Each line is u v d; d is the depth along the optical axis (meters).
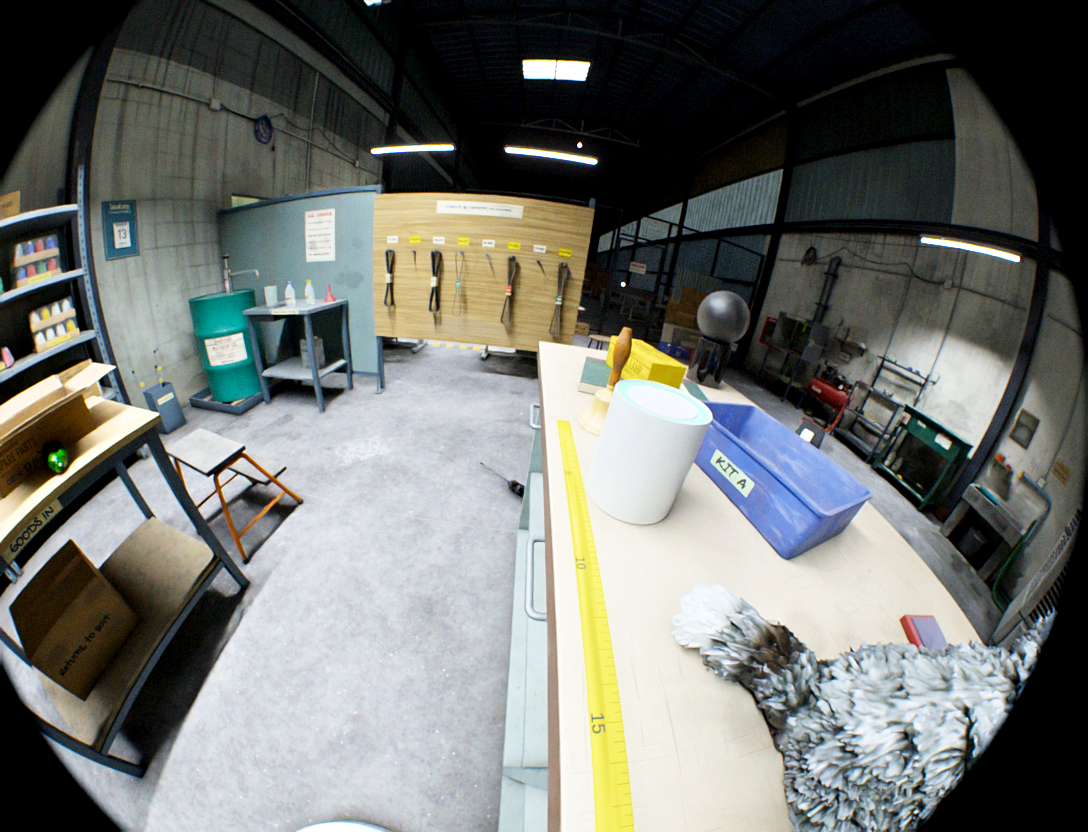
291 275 2.026
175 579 0.580
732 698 0.132
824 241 3.278
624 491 0.273
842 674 0.085
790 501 0.241
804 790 0.052
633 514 0.278
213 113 1.115
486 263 1.988
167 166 0.997
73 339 0.602
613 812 0.080
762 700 0.118
